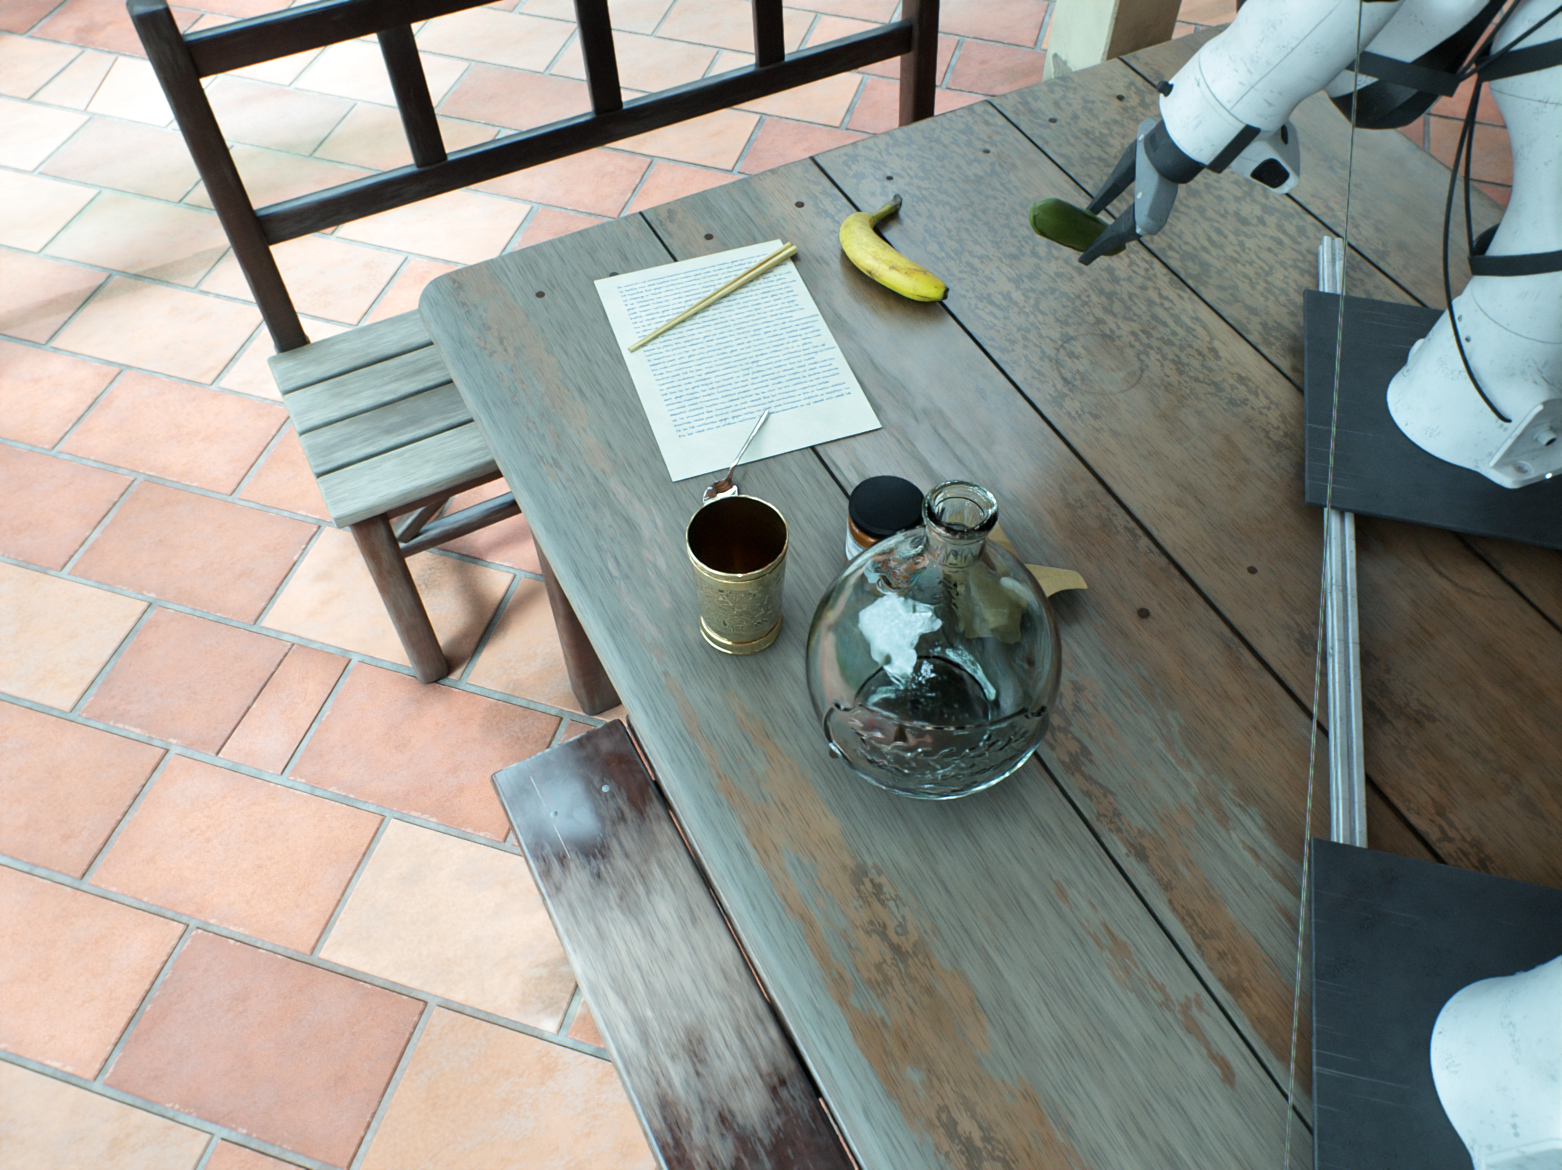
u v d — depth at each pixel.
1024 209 1.395
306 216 1.637
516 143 1.709
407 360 1.728
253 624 2.009
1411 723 1.007
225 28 1.451
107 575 2.064
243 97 2.875
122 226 2.597
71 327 2.415
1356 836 0.928
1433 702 1.019
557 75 2.938
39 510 2.145
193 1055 1.610
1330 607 1.065
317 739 1.884
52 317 2.432
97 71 2.933
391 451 1.644
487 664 1.965
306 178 2.696
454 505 2.156
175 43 1.418
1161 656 1.045
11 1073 1.595
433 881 1.751
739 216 1.386
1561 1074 0.716
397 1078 1.597
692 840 1.311
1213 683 1.029
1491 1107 0.770
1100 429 1.197
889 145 1.464
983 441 1.188
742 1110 1.150
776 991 0.890
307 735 1.891
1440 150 2.781
